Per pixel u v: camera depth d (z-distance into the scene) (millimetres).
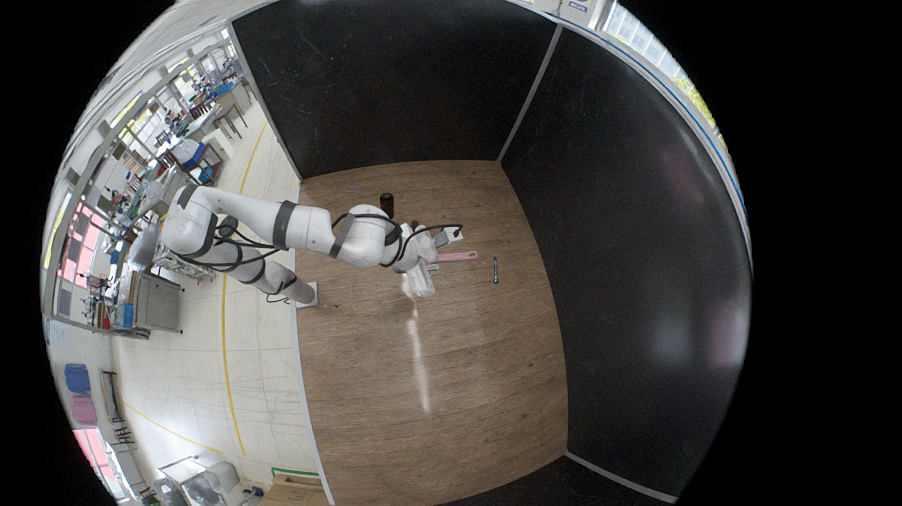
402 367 844
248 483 1186
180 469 1032
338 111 738
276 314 1714
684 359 172
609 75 203
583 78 320
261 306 1731
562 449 685
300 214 277
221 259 304
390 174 1114
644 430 253
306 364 841
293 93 584
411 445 745
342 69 536
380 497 658
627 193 386
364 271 956
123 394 1171
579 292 729
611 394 490
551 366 827
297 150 899
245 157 2318
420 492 667
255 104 2885
